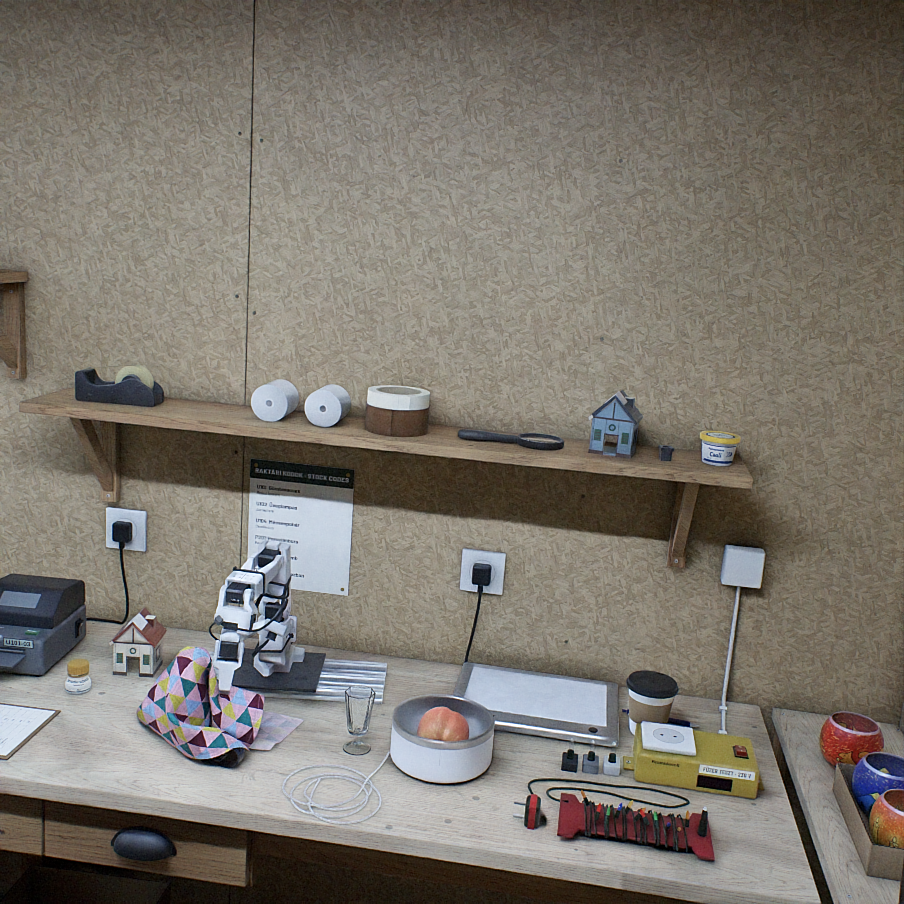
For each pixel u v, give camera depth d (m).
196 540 2.083
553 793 1.614
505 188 1.845
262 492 2.037
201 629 2.124
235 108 1.888
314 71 1.852
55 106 1.938
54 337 2.037
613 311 1.862
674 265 1.829
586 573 1.974
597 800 1.604
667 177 1.799
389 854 1.525
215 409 1.941
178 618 2.127
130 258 1.979
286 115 1.876
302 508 2.032
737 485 1.713
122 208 1.960
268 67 1.863
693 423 1.882
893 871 1.460
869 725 1.775
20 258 2.012
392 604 2.048
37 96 1.939
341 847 1.535
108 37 1.896
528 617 2.011
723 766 1.636
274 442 2.014
